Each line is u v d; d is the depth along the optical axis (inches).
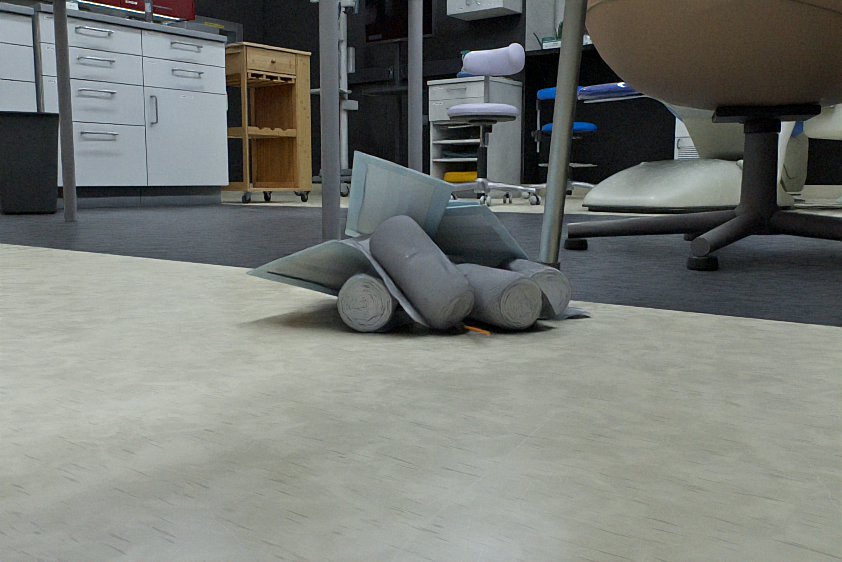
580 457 14.88
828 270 45.83
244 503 12.76
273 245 63.28
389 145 264.54
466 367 22.04
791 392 19.45
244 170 175.31
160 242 66.30
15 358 23.13
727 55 46.71
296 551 11.11
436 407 18.15
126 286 38.82
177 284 39.57
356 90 270.84
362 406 18.23
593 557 10.93
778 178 128.28
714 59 47.37
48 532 11.70
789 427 16.69
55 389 19.70
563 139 32.86
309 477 13.87
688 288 38.17
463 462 14.61
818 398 18.91
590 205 131.14
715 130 143.97
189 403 18.47
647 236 73.61
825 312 31.24
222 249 59.61
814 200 196.22
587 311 31.46
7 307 32.40
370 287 26.84
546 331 27.29
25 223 95.36
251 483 13.60
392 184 30.69
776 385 20.11
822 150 194.23
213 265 48.41
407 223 28.09
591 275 43.38
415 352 23.95
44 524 11.98
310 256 28.16
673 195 121.80
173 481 13.69
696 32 46.37
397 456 14.93
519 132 233.17
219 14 279.27
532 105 236.15
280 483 13.60
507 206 158.21
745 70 47.33
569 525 11.95
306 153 187.39
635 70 52.91
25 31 135.99
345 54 256.44
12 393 19.33
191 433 16.28
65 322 28.99
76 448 15.37
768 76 47.41
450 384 20.20
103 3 233.12
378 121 266.37
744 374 21.25
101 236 73.35
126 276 42.85
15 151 117.43
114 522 12.05
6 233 77.43
